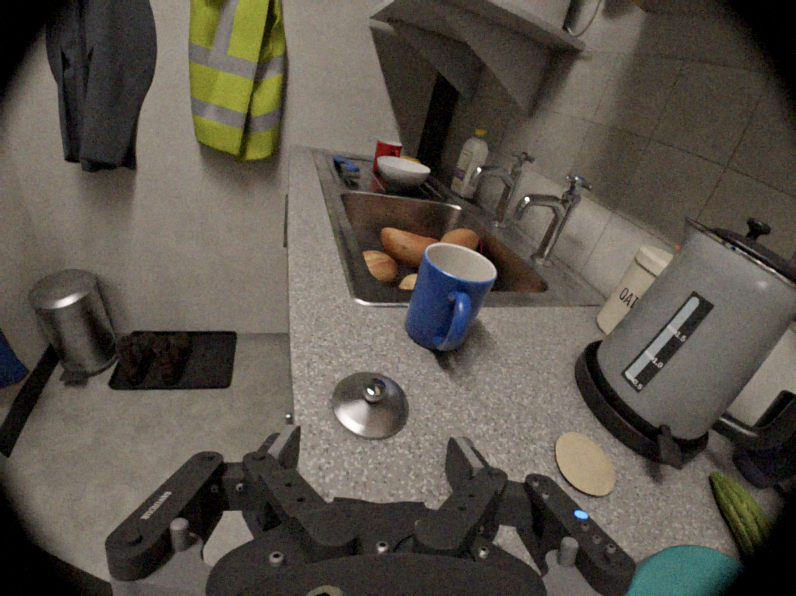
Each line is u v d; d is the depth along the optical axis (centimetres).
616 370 30.2
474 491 9.5
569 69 63.1
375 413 25.0
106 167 81.1
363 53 94.1
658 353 26.2
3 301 74.6
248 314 142.4
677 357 24.7
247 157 97.0
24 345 84.5
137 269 112.9
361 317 36.0
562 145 67.2
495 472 11.6
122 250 106.5
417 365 31.7
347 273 42.3
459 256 35.5
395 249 70.8
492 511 9.6
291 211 56.2
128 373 103.8
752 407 32.9
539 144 74.0
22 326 83.9
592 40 57.1
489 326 40.4
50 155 78.7
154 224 105.5
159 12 69.0
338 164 95.1
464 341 35.3
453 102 111.8
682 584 11.4
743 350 21.0
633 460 26.6
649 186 48.8
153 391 109.4
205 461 10.0
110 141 76.2
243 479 10.3
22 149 73.5
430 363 32.4
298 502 8.0
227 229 116.2
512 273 64.8
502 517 11.0
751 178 33.3
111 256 106.1
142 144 89.0
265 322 148.0
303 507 7.8
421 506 9.5
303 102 98.3
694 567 12.2
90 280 97.5
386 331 35.0
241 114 85.0
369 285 41.4
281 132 102.0
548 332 42.5
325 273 41.8
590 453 25.7
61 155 80.3
